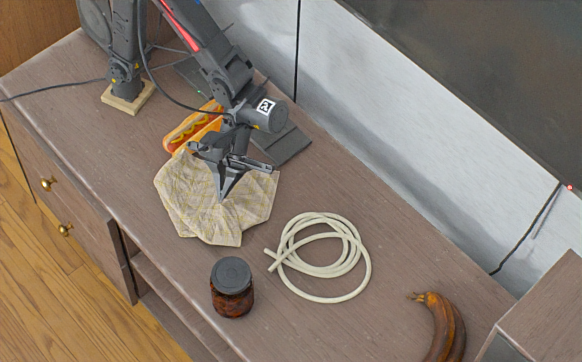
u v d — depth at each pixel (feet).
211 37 4.699
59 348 6.552
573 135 3.697
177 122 5.661
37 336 6.599
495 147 4.756
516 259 5.235
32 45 7.564
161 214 5.271
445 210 5.568
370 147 5.859
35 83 5.822
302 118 5.703
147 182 5.397
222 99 4.873
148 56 5.412
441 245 5.200
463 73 4.067
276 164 5.466
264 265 5.098
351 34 5.231
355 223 5.272
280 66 6.187
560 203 4.574
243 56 4.817
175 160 5.344
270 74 6.382
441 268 5.113
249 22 6.161
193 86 5.791
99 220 5.458
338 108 5.890
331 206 5.335
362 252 5.125
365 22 4.460
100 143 5.553
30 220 7.182
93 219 5.597
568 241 4.708
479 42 3.842
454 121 4.923
